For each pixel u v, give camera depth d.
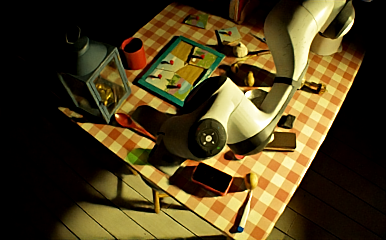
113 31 1.695
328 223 1.586
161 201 1.674
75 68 0.855
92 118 1.066
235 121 0.594
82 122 1.059
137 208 1.656
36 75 2.134
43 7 2.529
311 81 1.128
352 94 1.998
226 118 0.562
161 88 1.110
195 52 1.191
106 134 1.034
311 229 1.575
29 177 1.744
